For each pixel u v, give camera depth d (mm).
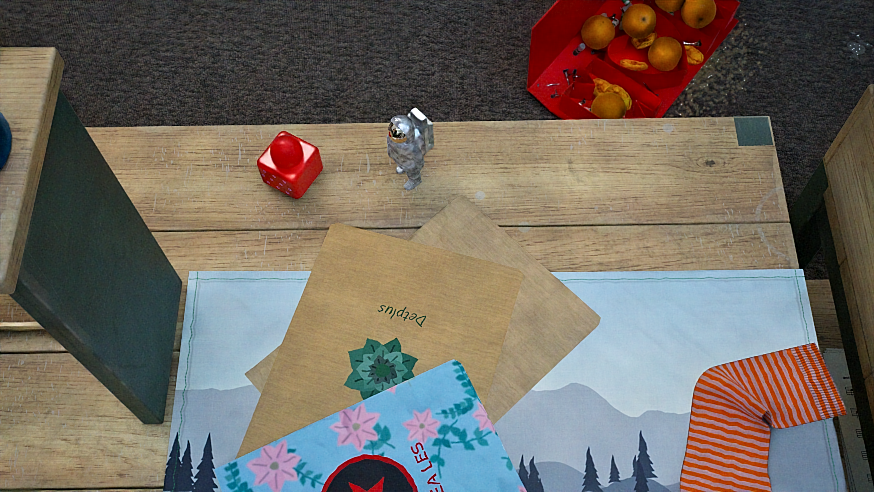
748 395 805
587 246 909
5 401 853
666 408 834
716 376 830
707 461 809
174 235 926
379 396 841
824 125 1962
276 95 2033
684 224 921
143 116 2017
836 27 2077
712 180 939
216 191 948
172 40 2108
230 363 863
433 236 917
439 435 824
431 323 873
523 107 2003
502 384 846
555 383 847
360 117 2001
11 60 611
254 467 817
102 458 827
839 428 1228
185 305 891
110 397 852
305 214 933
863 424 958
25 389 858
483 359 856
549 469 812
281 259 911
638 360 855
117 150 973
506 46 2077
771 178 938
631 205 928
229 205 940
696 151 955
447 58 2066
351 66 2063
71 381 860
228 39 2106
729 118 972
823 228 1054
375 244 913
